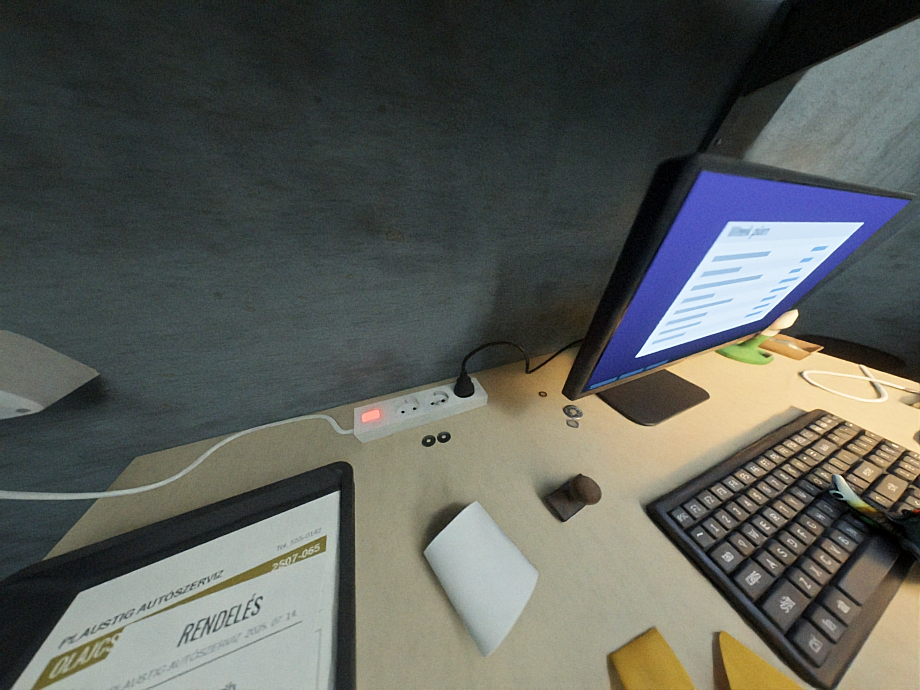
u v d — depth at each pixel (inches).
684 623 7.33
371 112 6.77
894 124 17.07
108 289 7.27
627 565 8.53
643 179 12.03
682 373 19.08
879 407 15.91
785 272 10.60
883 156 19.71
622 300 6.89
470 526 7.86
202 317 8.80
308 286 9.46
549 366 19.71
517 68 7.29
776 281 10.91
